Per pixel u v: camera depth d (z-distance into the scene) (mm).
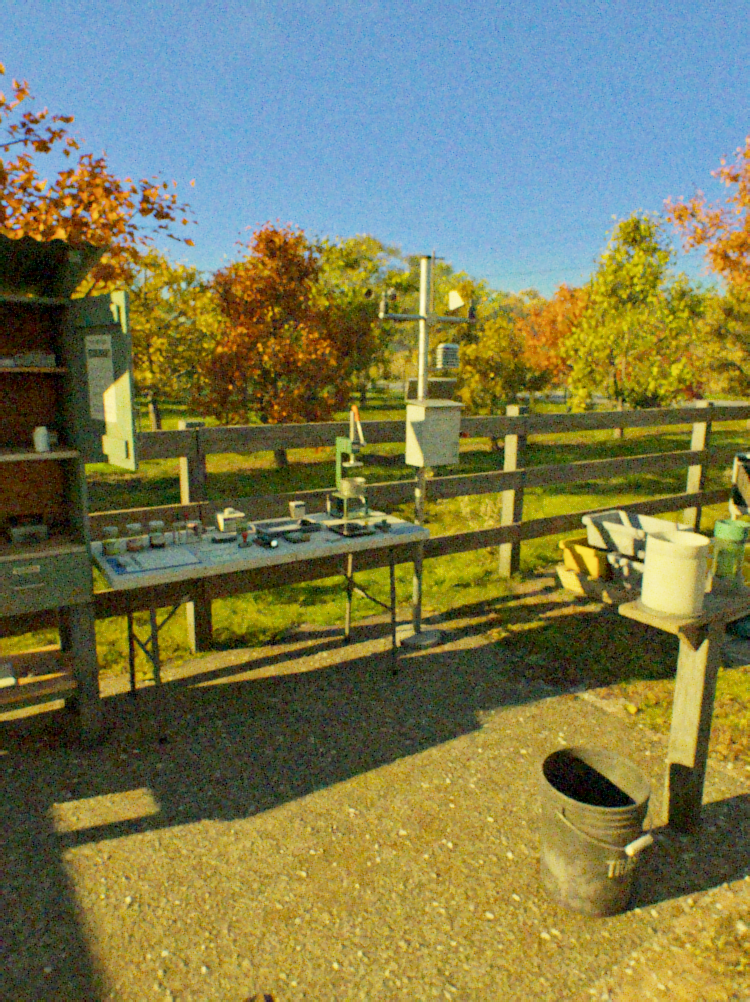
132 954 1766
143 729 2841
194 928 1849
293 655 3576
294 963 1746
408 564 4961
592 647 3718
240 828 2247
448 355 3555
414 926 1866
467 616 4154
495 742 2779
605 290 13234
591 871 1867
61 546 2529
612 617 4152
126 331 2073
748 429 16576
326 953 1777
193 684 3241
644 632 3929
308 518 3342
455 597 4474
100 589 4423
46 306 2496
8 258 2224
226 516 3163
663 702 3129
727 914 1916
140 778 2508
